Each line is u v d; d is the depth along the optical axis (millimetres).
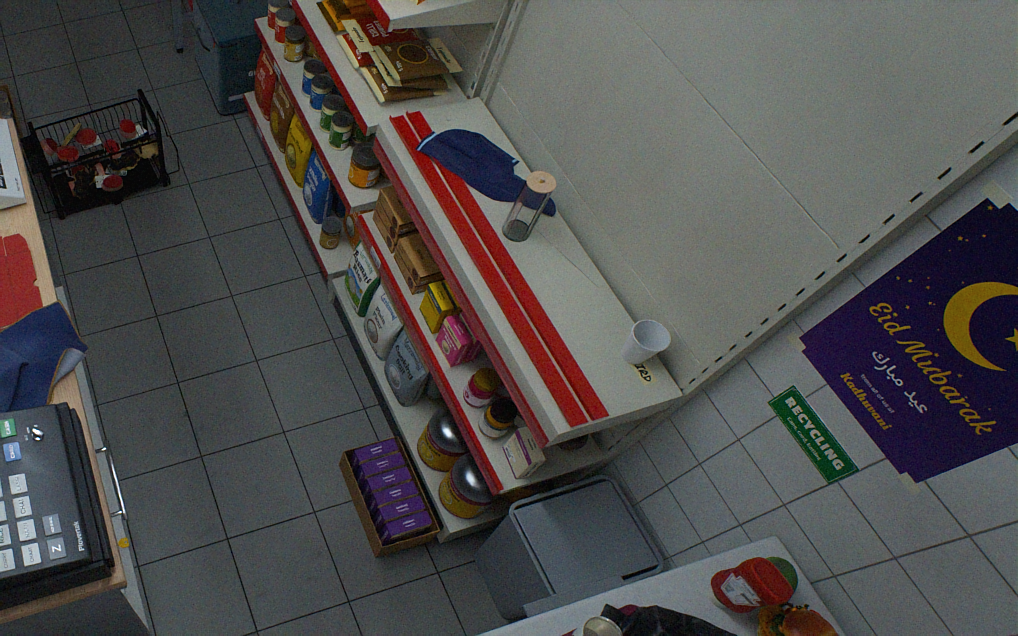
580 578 1872
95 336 2789
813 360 1351
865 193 1155
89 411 2530
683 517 1810
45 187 3151
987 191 1021
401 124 2037
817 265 1265
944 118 1025
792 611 1386
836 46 1137
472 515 2237
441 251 1901
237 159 3195
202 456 2546
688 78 1415
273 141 3051
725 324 1491
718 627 1396
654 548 1901
